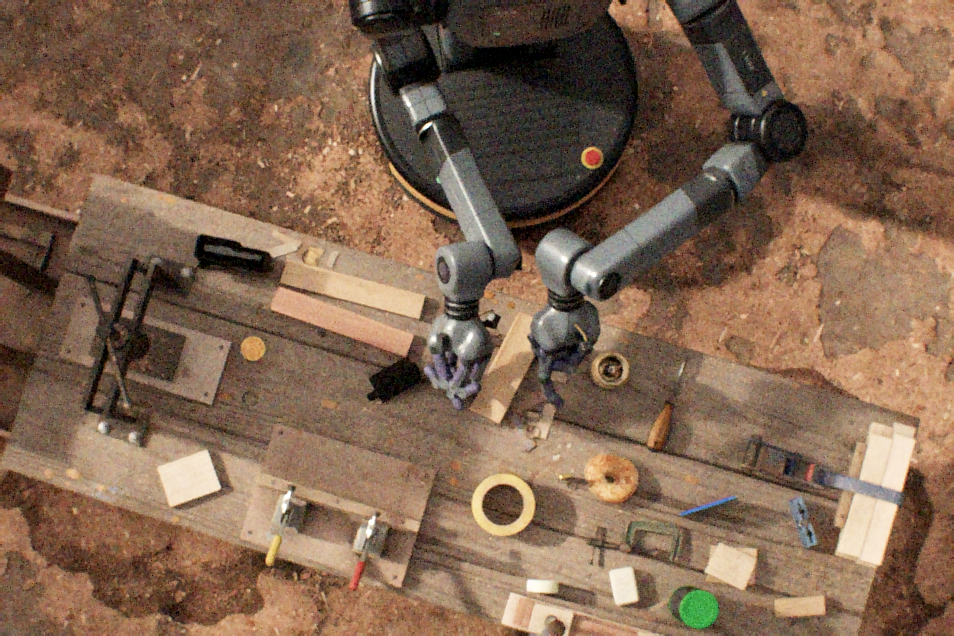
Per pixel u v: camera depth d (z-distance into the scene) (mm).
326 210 3753
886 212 3764
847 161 3778
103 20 3803
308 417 2898
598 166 3501
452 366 2824
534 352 2691
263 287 2925
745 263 3747
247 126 3774
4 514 3664
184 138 3770
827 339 3728
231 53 3795
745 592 2868
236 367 2908
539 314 2635
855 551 2838
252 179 3760
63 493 3665
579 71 3527
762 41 3810
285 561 3659
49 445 2888
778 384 2912
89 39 3797
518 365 2882
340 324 2902
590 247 2550
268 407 2900
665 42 3807
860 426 2905
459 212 2785
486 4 2477
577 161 3504
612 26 3542
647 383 2911
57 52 3793
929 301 3741
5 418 3511
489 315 2811
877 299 3740
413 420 2899
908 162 3779
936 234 3759
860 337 3729
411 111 2830
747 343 3725
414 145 3505
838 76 3802
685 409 2906
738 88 2605
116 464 2885
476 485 2887
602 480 2859
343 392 2904
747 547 2878
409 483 2868
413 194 3583
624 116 3517
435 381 2791
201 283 2925
